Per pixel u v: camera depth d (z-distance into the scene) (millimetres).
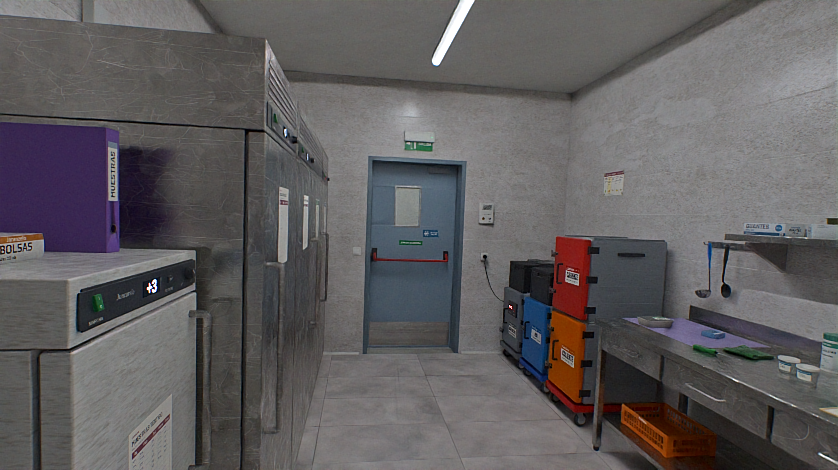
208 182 1302
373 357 4447
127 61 1251
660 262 3092
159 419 1035
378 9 2927
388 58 3839
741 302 2551
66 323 703
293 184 1912
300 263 2233
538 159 4672
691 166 2965
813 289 2152
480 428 3031
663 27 3036
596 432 2778
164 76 1267
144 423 960
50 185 1067
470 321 4686
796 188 2250
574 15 2908
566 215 4716
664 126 3239
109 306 810
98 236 1083
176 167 1287
